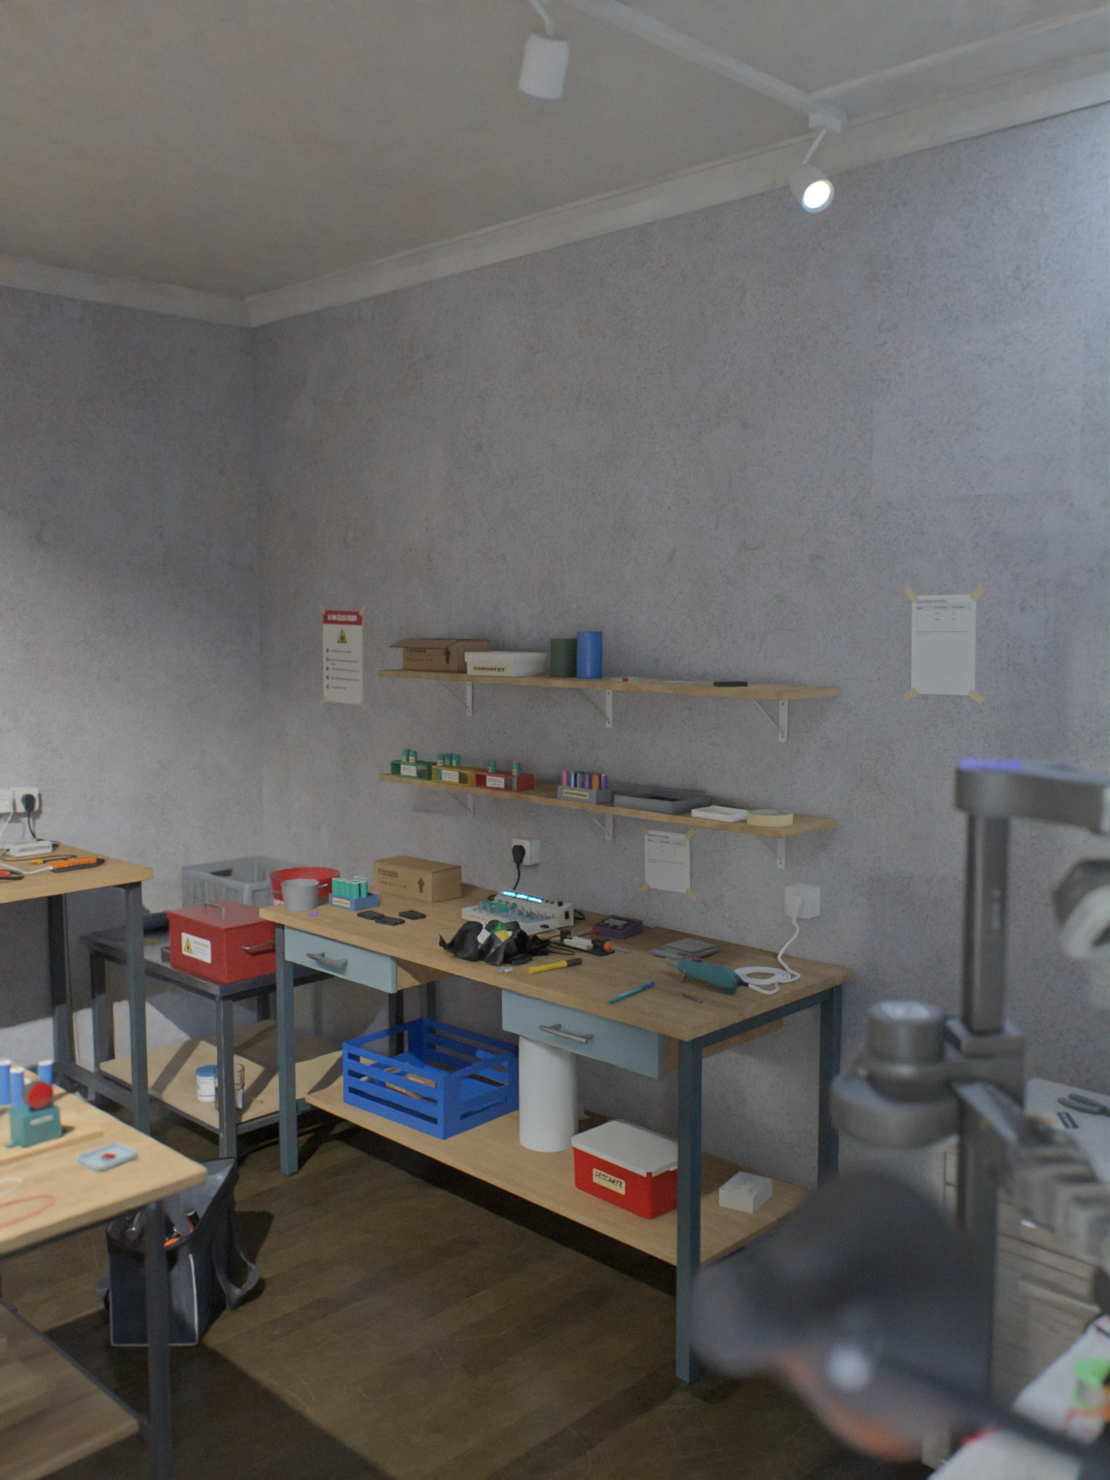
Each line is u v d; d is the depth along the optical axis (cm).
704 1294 64.0
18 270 391.8
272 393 446.9
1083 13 226.8
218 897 457.8
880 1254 66.0
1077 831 264.2
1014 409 267.1
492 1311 299.7
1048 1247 213.7
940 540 280.4
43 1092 201.2
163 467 432.4
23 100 268.0
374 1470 244.6
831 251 293.8
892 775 292.4
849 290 291.4
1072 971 267.0
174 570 437.7
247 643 459.3
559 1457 248.3
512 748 376.9
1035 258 262.0
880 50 244.5
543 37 208.9
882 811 294.8
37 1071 409.1
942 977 287.3
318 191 327.2
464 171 312.3
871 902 298.4
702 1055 279.1
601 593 349.0
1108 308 252.9
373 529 414.1
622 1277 314.7
